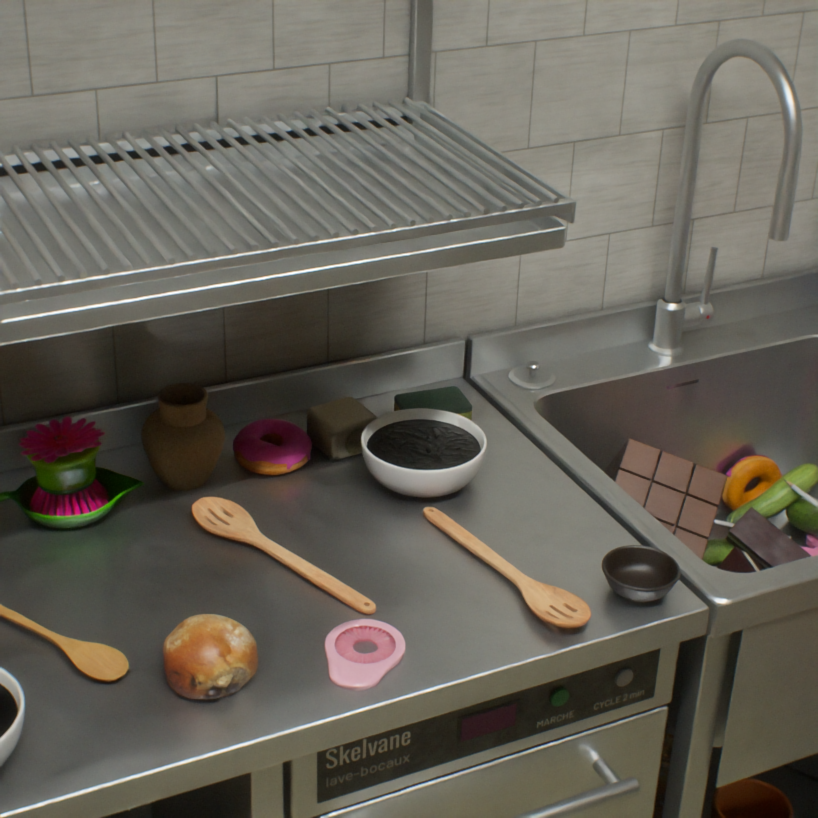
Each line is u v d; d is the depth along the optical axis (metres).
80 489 1.820
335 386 2.114
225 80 1.856
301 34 1.873
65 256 1.631
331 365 2.099
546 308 2.242
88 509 1.865
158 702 1.564
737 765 1.907
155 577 1.754
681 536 2.107
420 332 2.160
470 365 2.204
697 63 2.160
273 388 2.070
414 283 2.117
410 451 1.927
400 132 1.838
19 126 1.769
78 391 1.961
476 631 1.683
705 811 2.430
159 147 1.768
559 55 2.052
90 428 1.835
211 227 1.565
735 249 2.354
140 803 1.486
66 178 1.803
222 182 1.837
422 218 1.755
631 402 2.256
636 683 1.800
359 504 1.902
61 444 1.814
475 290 2.169
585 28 2.051
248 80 1.870
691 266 2.330
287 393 2.083
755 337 2.351
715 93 2.199
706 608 1.734
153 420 1.889
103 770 1.474
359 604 1.705
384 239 1.590
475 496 1.926
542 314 2.243
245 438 1.963
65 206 1.756
